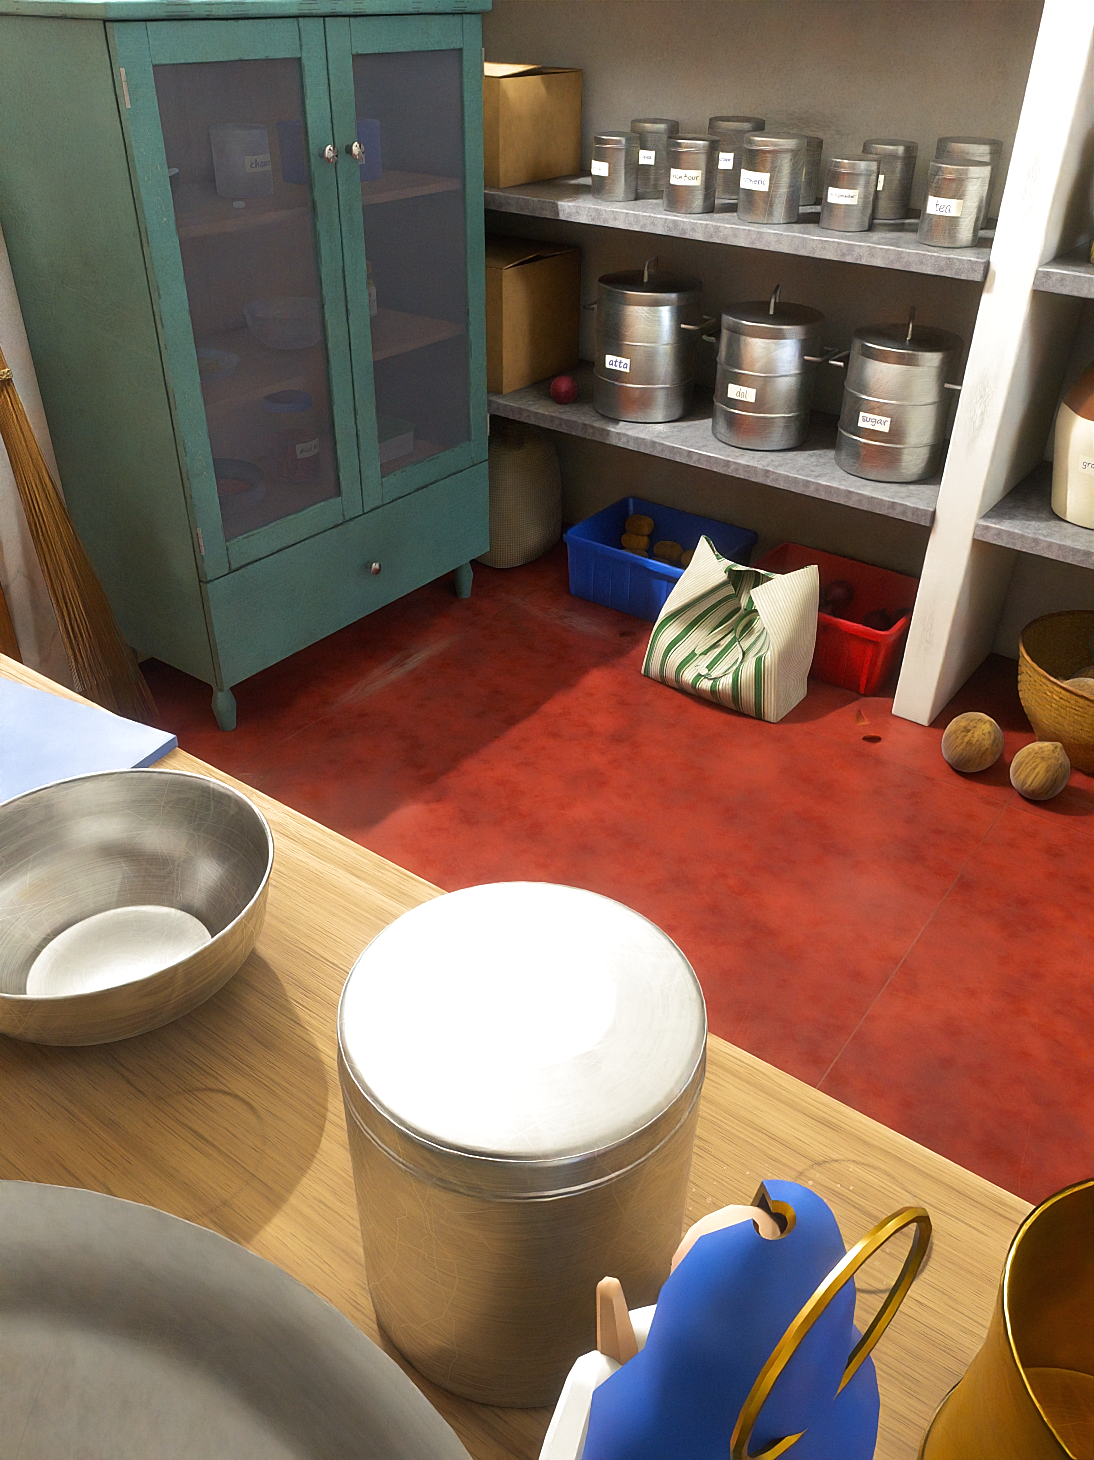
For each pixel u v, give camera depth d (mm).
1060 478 2014
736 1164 478
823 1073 1569
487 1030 352
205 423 1904
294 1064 518
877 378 2093
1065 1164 1453
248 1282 228
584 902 405
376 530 2339
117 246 1755
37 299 1945
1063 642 2327
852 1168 477
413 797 2079
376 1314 422
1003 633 2522
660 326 2338
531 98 2360
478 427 2493
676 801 2080
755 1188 469
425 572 2516
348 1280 433
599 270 2725
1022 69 2033
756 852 1963
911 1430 391
